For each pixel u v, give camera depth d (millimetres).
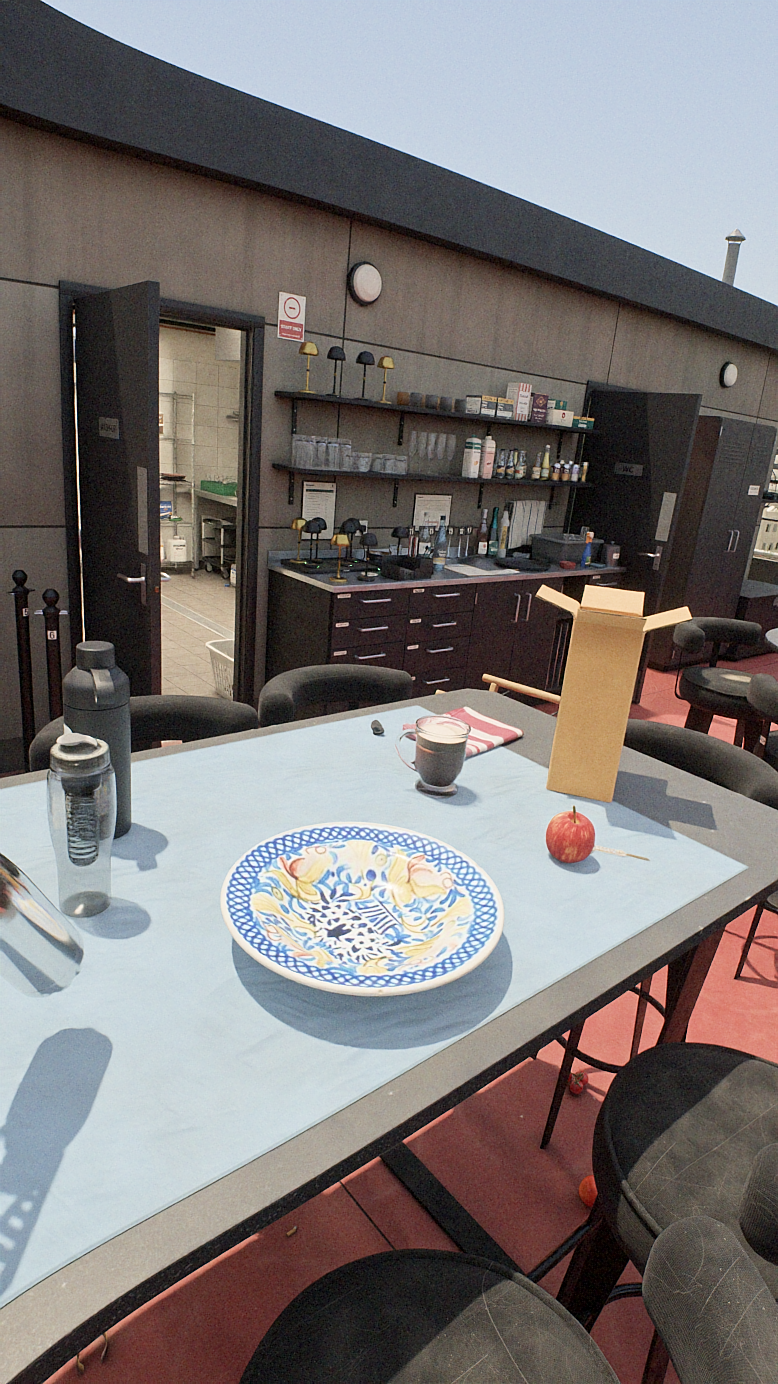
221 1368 1367
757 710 2403
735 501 6025
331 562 4119
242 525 3936
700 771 1860
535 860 1178
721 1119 1035
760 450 6038
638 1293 1292
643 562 5132
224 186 3350
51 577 3372
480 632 4400
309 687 2059
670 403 4850
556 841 1157
